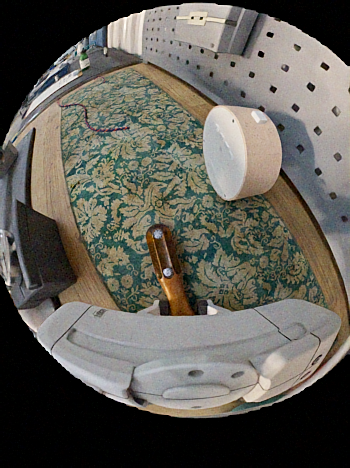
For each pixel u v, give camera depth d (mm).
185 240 168
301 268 179
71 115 200
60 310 57
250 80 148
